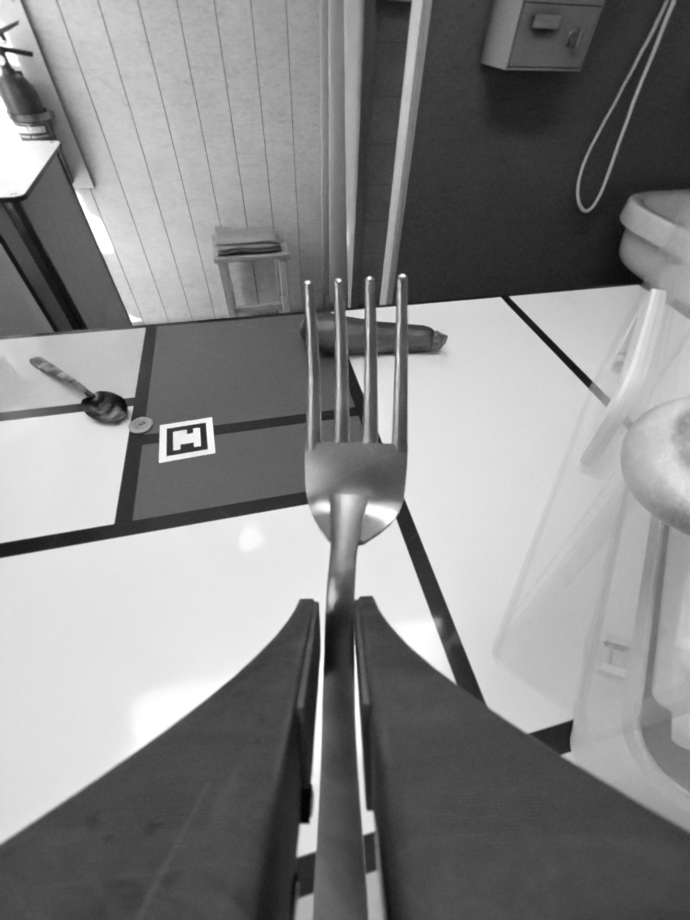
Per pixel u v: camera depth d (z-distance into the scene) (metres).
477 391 0.505
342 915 0.090
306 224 1.882
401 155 0.930
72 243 1.049
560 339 0.592
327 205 1.704
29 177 0.862
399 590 0.331
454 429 0.459
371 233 1.977
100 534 0.353
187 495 0.384
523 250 1.185
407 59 0.829
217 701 0.055
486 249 1.152
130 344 0.540
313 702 0.067
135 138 1.507
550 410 0.487
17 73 1.308
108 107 1.429
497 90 0.874
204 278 1.950
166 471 0.402
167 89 1.431
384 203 1.888
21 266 0.886
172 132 1.521
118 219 1.684
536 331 0.604
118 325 1.305
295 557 0.347
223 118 1.527
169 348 0.538
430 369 0.531
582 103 0.935
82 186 1.564
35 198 0.887
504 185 1.029
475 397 0.497
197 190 1.676
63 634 0.299
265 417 0.459
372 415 0.091
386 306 0.635
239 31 1.370
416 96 0.844
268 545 0.353
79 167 1.520
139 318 2.018
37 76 1.325
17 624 0.302
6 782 0.243
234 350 0.541
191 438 0.432
